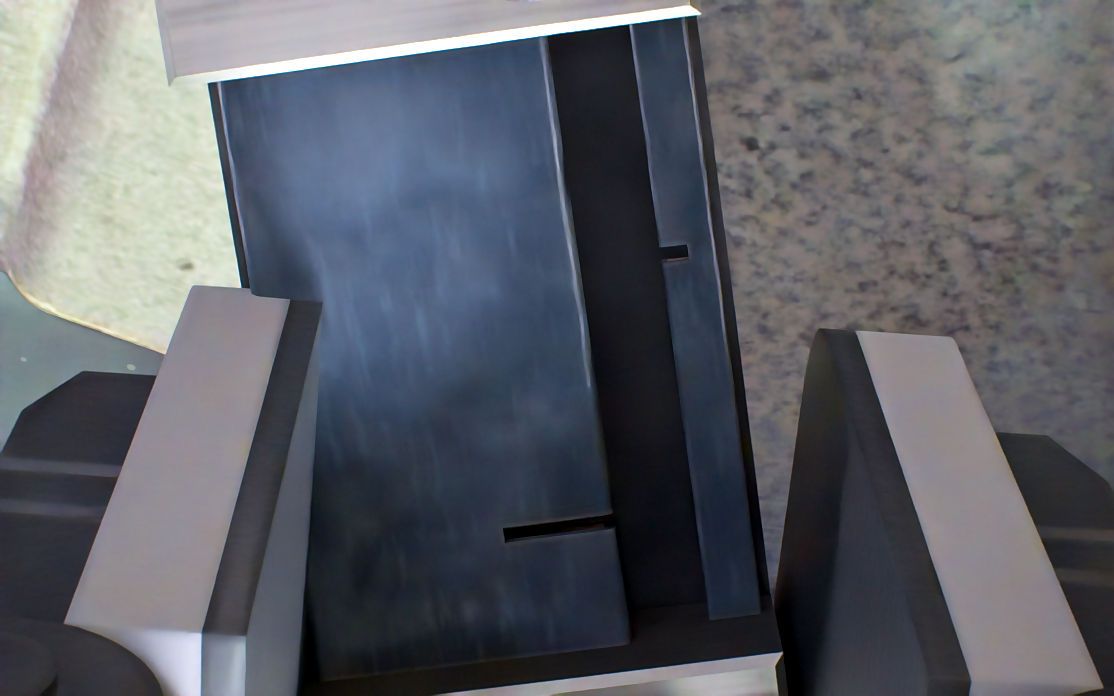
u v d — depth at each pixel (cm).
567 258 11.0
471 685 11.1
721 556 11.5
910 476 9.7
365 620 11.4
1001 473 9.8
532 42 10.8
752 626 11.4
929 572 8.9
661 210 11.1
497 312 11.0
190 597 8.3
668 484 11.7
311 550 11.3
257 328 10.7
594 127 11.4
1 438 41.0
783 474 38.6
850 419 10.3
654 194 11.1
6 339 38.9
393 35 10.3
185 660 8.1
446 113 10.8
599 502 11.2
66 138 29.7
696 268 11.2
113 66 28.5
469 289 11.0
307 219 11.0
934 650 8.4
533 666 11.2
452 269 11.0
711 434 11.3
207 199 30.0
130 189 30.0
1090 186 32.9
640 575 11.8
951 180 33.1
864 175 33.2
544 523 11.8
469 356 11.1
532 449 11.2
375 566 11.3
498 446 11.2
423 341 11.1
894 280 34.8
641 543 11.8
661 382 11.6
